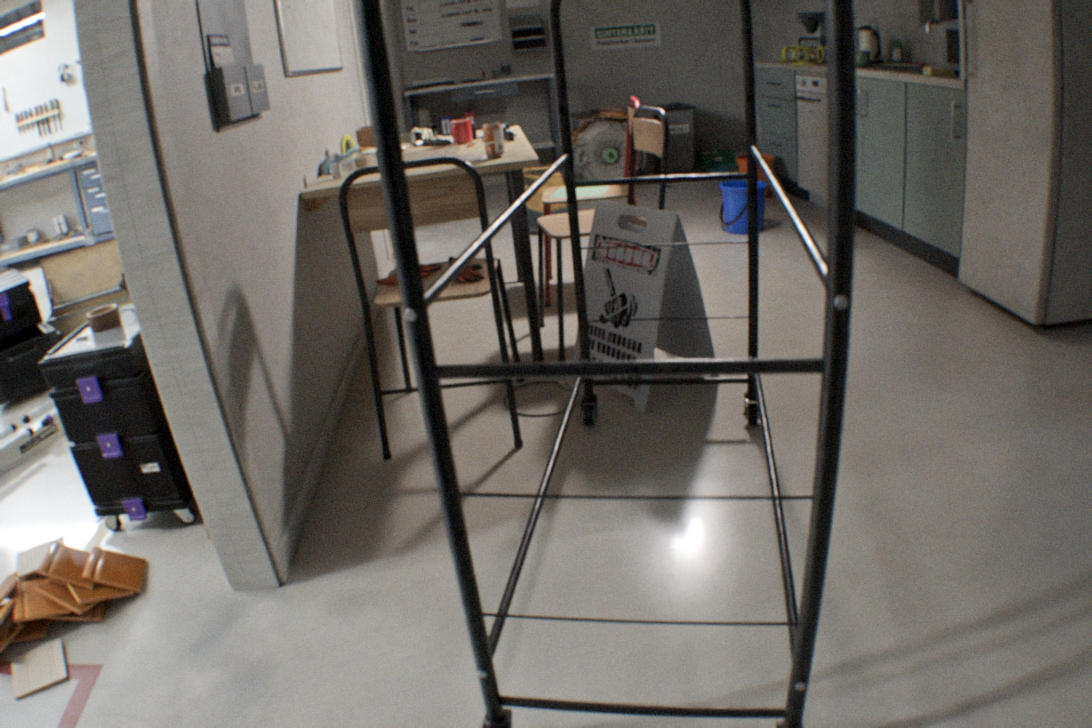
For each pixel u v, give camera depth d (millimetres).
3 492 2171
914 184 3194
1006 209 2503
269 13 2034
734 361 819
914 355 2418
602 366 848
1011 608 1304
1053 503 1576
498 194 5842
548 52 5895
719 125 6253
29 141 6025
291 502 1847
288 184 2155
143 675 1392
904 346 2493
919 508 1657
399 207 803
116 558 1711
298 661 1427
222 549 1597
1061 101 2103
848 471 1843
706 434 2101
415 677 1370
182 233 1323
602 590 1553
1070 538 1450
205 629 1527
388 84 751
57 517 2003
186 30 1390
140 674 1394
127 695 1335
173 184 1292
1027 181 2339
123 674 1393
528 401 2415
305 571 1704
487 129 2339
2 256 5971
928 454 1860
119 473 1802
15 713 1256
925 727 1098
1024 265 2450
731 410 2214
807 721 1165
